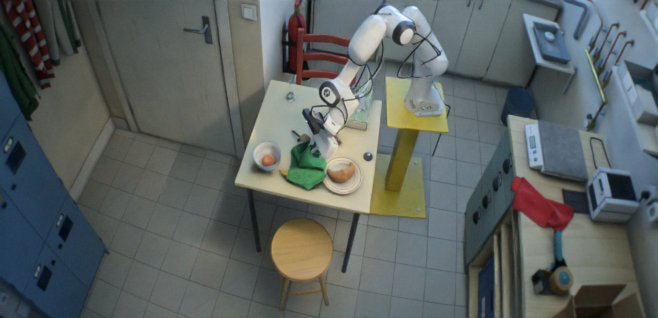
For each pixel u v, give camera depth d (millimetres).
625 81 1464
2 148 1323
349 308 2194
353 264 2371
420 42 1824
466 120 3120
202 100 2526
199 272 2300
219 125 2653
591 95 2146
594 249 1458
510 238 1836
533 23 2559
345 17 3254
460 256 2394
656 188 1377
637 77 1520
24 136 1466
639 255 1402
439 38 3177
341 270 2342
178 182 2699
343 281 2301
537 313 1306
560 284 1319
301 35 2354
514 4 2798
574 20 2473
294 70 2716
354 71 1834
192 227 2490
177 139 2885
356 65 1807
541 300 1339
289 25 2506
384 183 2729
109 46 2394
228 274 2304
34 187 1556
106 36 2339
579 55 2363
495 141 2988
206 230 2483
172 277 2265
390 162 2615
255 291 2246
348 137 2038
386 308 2192
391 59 3507
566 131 1835
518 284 1540
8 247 1365
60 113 2286
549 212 1584
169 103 2628
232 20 2050
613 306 1146
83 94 2518
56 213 1739
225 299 2203
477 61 3225
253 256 2387
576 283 1367
